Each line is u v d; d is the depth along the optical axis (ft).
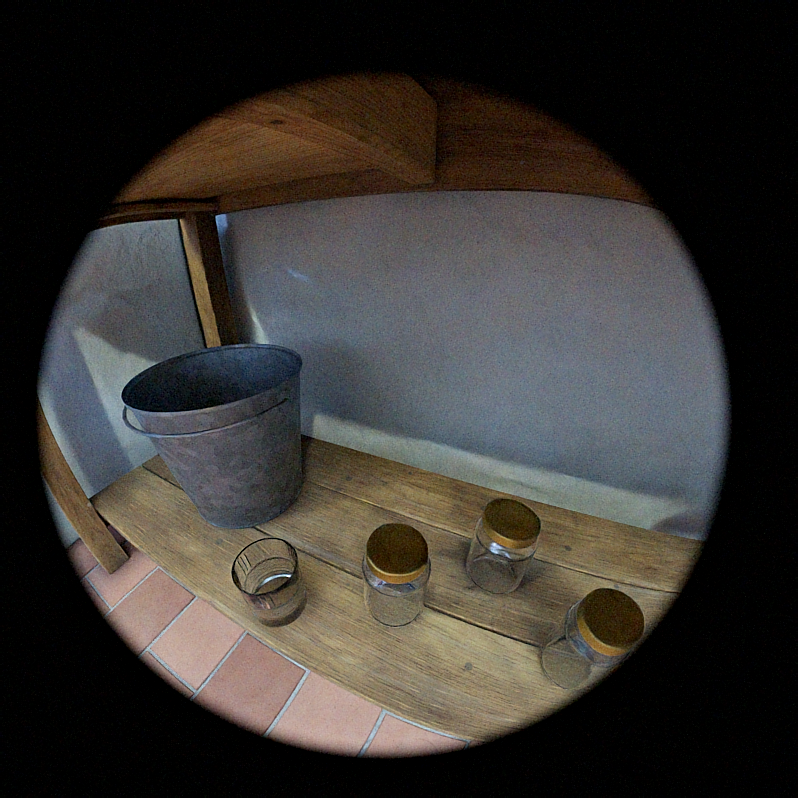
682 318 1.331
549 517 1.738
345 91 0.659
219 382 1.947
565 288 1.536
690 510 1.724
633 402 1.634
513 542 1.151
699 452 1.559
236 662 1.495
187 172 1.130
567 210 1.359
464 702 0.964
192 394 1.847
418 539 1.162
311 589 1.376
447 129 1.243
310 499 1.885
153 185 1.210
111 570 1.872
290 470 1.712
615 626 0.819
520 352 1.798
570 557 1.494
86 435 2.091
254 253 2.262
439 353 2.020
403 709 0.953
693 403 1.474
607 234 1.330
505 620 1.236
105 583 1.798
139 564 1.985
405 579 1.043
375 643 1.169
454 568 1.473
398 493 1.930
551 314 1.627
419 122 1.085
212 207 1.917
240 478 1.455
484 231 1.574
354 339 2.246
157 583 1.874
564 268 1.493
